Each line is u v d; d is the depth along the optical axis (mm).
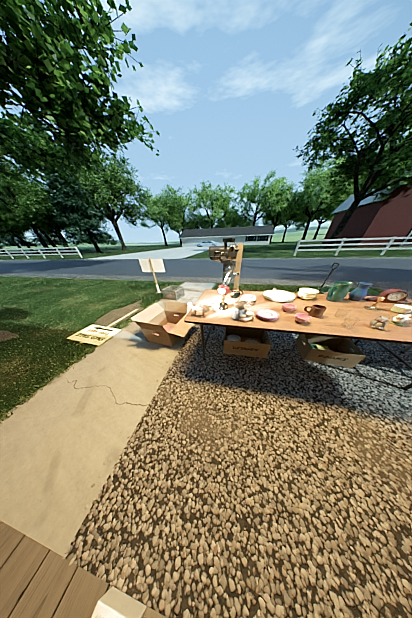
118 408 1034
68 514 633
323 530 580
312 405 1012
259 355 1419
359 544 552
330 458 768
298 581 495
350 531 576
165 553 547
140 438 872
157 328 1442
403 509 619
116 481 717
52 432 913
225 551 547
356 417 937
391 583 488
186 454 800
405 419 919
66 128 3397
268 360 1399
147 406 1041
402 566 513
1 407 1066
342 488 675
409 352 1437
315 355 1308
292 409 993
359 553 536
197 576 508
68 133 3420
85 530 596
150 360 1446
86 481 720
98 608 427
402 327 852
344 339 1426
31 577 515
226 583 496
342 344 1443
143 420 959
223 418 956
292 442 833
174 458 786
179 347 1611
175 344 1660
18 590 496
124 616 418
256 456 784
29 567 531
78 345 1697
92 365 1410
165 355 1504
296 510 624
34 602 479
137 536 581
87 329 1984
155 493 679
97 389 1175
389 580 493
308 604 464
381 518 601
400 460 753
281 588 486
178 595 482
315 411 977
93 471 751
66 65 2639
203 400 1067
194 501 654
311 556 534
